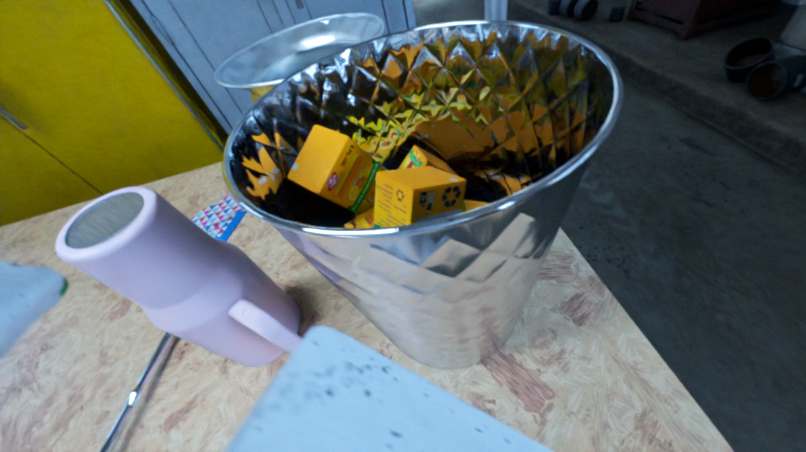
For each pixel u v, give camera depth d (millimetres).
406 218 191
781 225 1114
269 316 289
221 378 388
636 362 312
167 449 345
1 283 54
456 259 142
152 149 896
